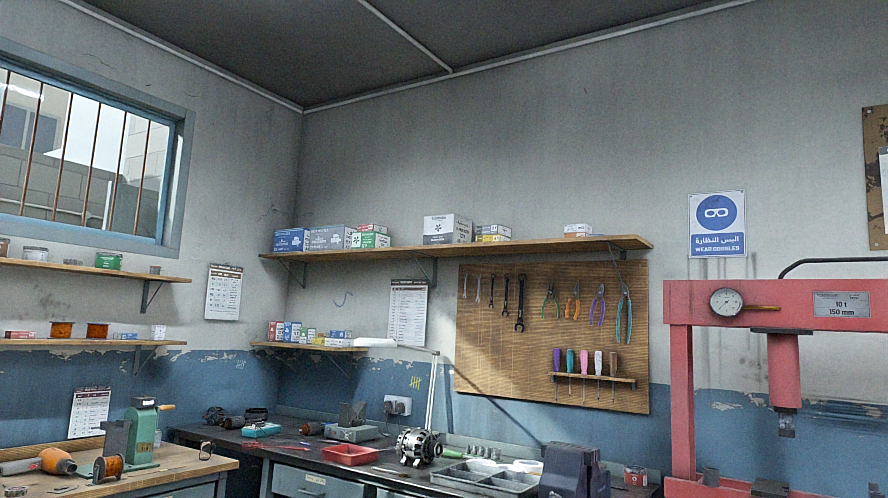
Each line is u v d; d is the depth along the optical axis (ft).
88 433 8.141
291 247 10.479
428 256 9.259
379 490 6.679
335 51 9.433
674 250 7.339
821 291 5.492
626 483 6.835
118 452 6.960
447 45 9.042
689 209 7.301
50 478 6.670
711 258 7.083
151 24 8.922
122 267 8.678
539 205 8.508
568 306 7.846
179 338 9.398
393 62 9.707
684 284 6.178
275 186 11.197
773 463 6.420
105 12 8.639
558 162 8.441
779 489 5.509
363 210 10.507
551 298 8.117
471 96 9.519
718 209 7.111
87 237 8.272
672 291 6.235
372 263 10.186
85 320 8.221
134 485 6.682
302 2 8.070
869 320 5.262
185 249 9.546
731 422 6.701
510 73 9.155
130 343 8.083
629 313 7.385
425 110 10.035
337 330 9.688
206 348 9.803
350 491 6.916
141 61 9.060
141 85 9.042
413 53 9.358
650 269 7.469
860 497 5.972
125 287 8.703
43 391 7.759
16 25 7.680
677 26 7.765
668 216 7.445
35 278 7.727
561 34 8.552
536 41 8.786
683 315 6.136
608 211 7.902
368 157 10.640
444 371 8.997
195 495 7.385
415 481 6.475
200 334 9.718
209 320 9.870
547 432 7.912
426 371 9.188
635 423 7.287
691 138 7.435
